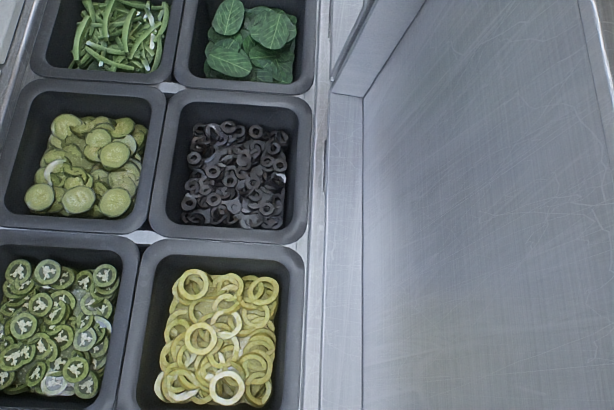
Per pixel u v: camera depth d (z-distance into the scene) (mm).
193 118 595
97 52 620
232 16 641
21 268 514
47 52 588
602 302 199
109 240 504
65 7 626
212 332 495
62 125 581
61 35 619
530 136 257
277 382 505
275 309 519
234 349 501
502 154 280
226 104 574
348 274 476
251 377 492
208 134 592
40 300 503
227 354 501
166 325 510
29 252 519
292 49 647
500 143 283
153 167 536
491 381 263
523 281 248
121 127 585
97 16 643
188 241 508
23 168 551
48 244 500
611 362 191
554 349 222
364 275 475
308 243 513
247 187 568
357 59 490
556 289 225
